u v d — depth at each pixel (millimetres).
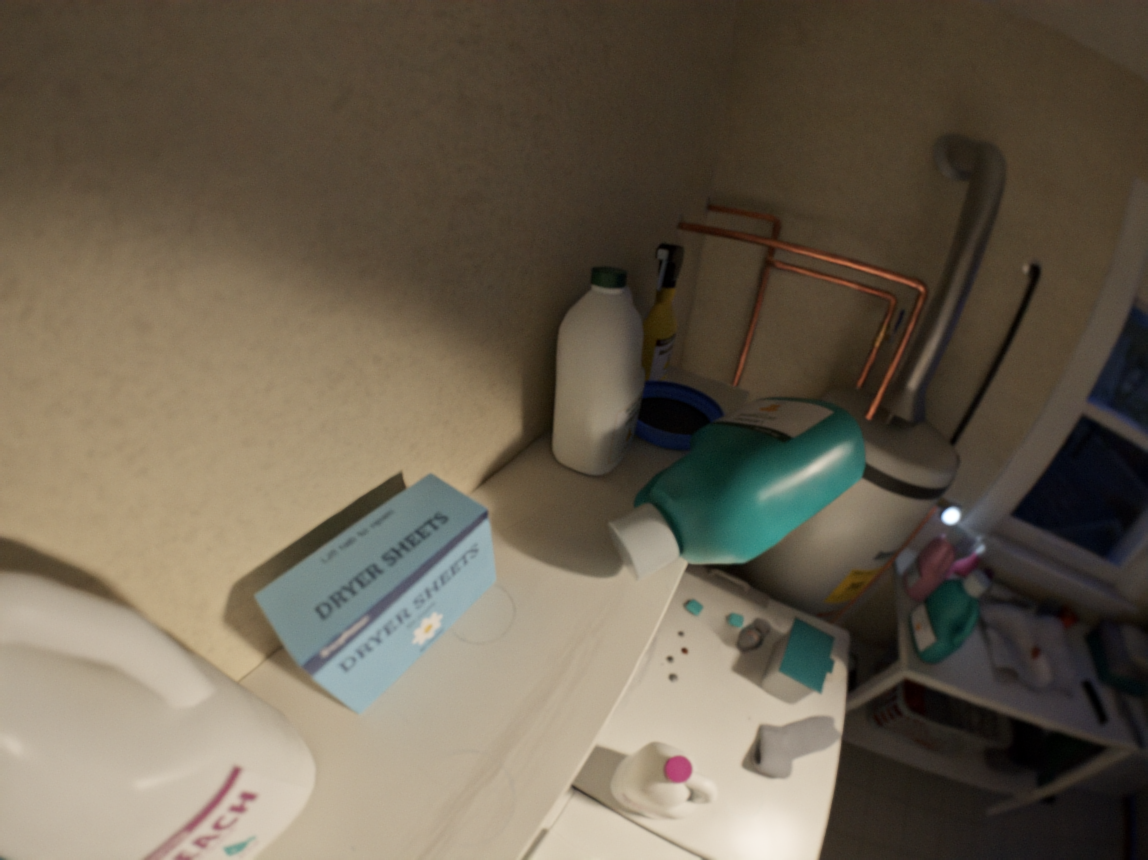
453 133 251
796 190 851
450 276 313
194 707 121
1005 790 553
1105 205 312
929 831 689
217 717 126
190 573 188
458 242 305
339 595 215
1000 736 623
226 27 101
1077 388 519
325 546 246
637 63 415
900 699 842
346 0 138
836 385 1027
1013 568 783
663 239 744
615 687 269
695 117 675
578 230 457
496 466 493
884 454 665
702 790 392
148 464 154
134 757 80
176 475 171
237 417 198
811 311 983
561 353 427
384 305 268
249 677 239
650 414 625
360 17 151
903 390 702
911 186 659
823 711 639
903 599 880
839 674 662
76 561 121
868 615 1254
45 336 92
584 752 225
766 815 476
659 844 459
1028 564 712
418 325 304
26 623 57
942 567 785
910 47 478
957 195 592
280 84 140
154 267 130
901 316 713
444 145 250
